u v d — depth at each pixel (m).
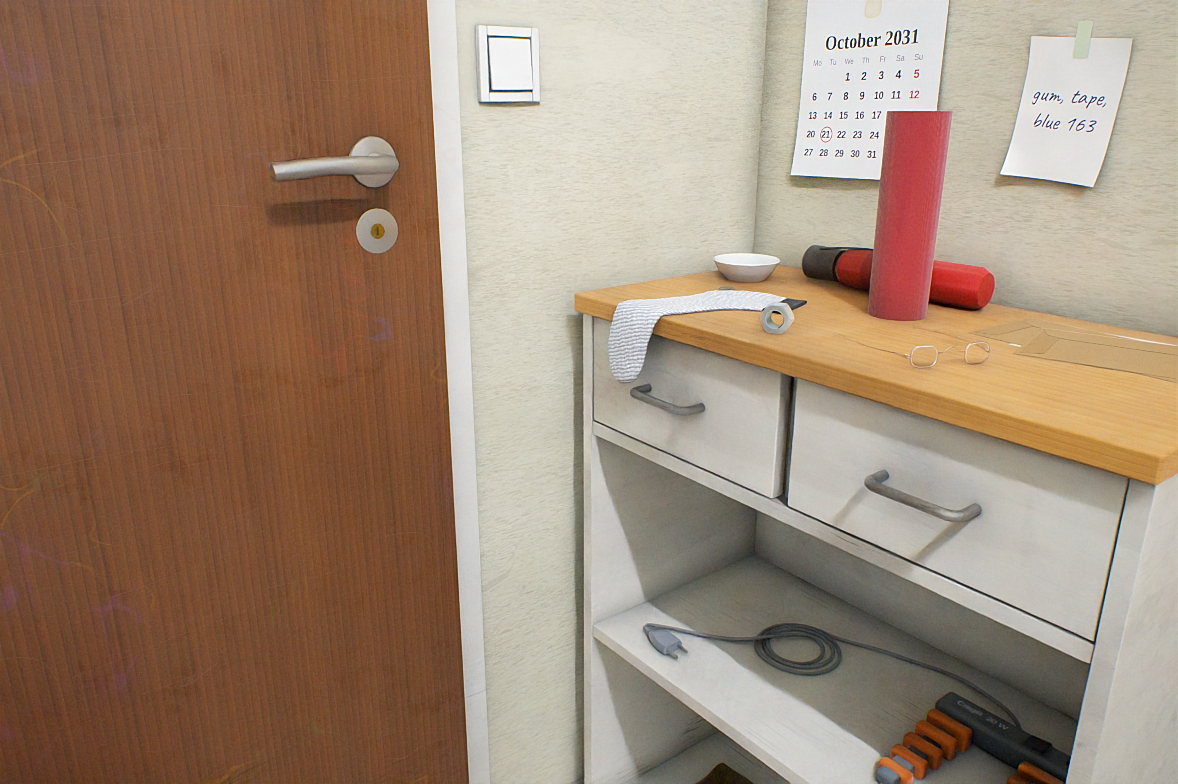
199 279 0.852
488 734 1.278
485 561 1.193
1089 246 0.973
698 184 1.257
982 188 1.056
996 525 0.733
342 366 0.965
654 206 1.218
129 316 0.823
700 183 1.259
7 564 0.812
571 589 1.307
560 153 1.102
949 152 1.080
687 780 1.412
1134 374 0.786
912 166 0.924
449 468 1.085
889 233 0.956
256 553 0.959
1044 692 1.095
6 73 0.721
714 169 1.269
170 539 0.898
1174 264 0.911
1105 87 0.929
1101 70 0.929
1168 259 0.915
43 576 0.834
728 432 0.965
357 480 1.012
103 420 0.831
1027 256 1.030
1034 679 1.102
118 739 0.918
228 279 0.869
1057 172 0.980
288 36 0.846
